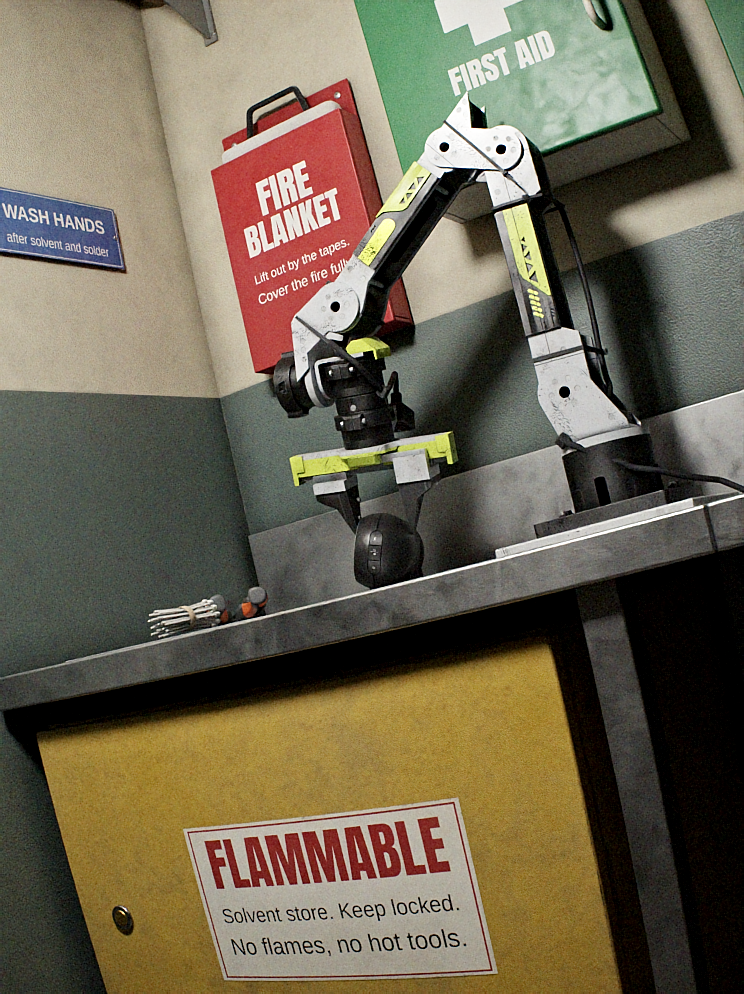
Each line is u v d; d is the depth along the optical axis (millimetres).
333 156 1473
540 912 890
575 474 1137
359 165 1471
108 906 1142
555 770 880
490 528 1423
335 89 1519
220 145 1637
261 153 1532
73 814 1159
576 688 898
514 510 1405
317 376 1274
